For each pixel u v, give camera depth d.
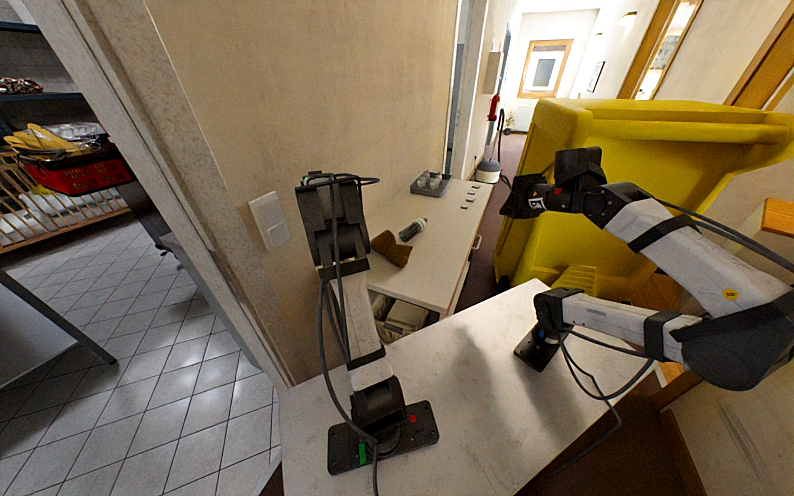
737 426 0.906
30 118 2.625
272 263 0.715
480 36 2.459
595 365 0.561
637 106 1.115
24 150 1.328
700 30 1.701
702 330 0.305
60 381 1.360
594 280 1.533
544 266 1.582
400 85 1.173
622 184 0.401
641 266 1.431
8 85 2.292
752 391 0.887
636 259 1.428
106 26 0.339
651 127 0.963
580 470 1.064
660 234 0.340
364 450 0.423
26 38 2.501
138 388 1.332
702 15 1.721
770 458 0.794
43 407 1.254
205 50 0.456
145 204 1.714
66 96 2.566
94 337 1.587
